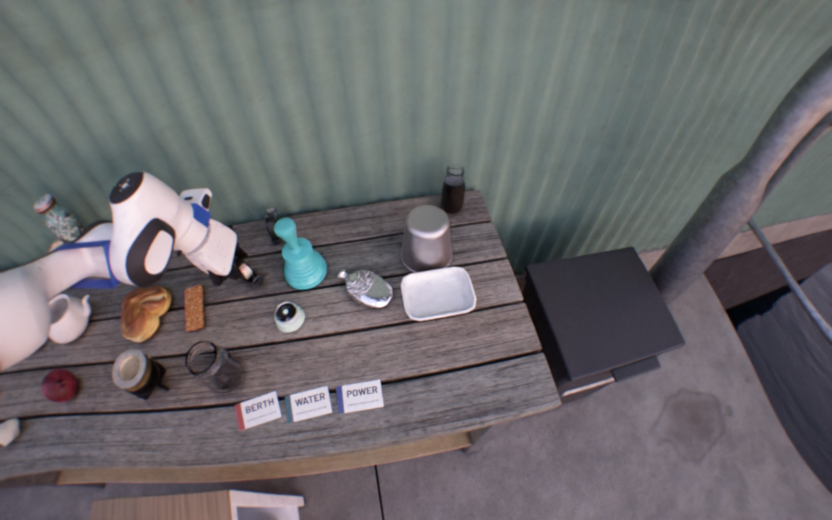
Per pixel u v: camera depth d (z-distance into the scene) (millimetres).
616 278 1049
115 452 592
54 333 674
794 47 767
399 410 681
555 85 831
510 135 923
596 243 1443
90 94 590
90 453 583
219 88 673
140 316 730
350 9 606
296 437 645
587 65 794
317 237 931
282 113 752
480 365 760
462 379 718
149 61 583
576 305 995
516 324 790
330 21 624
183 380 699
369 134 850
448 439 1146
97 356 714
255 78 680
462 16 651
